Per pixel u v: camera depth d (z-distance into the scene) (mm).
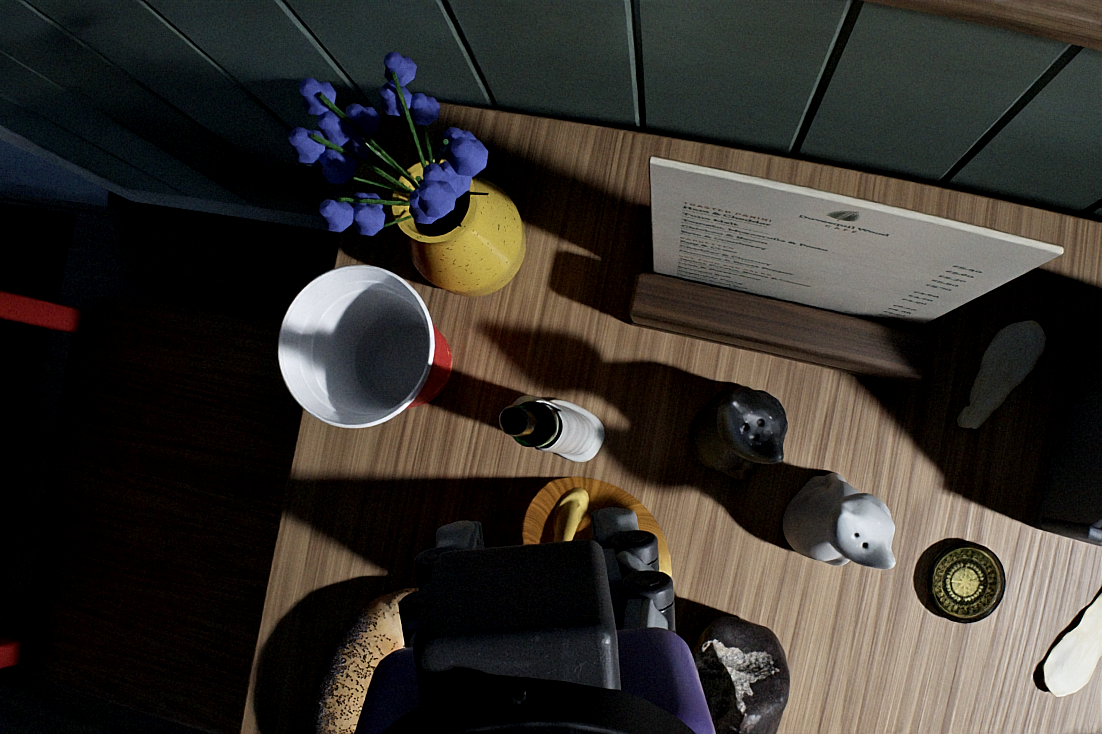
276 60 660
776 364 519
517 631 138
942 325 507
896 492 503
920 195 514
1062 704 478
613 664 138
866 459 507
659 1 463
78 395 903
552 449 394
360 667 496
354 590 543
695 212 362
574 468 530
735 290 501
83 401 901
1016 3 299
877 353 468
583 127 546
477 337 545
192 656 863
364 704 164
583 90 612
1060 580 485
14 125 1013
